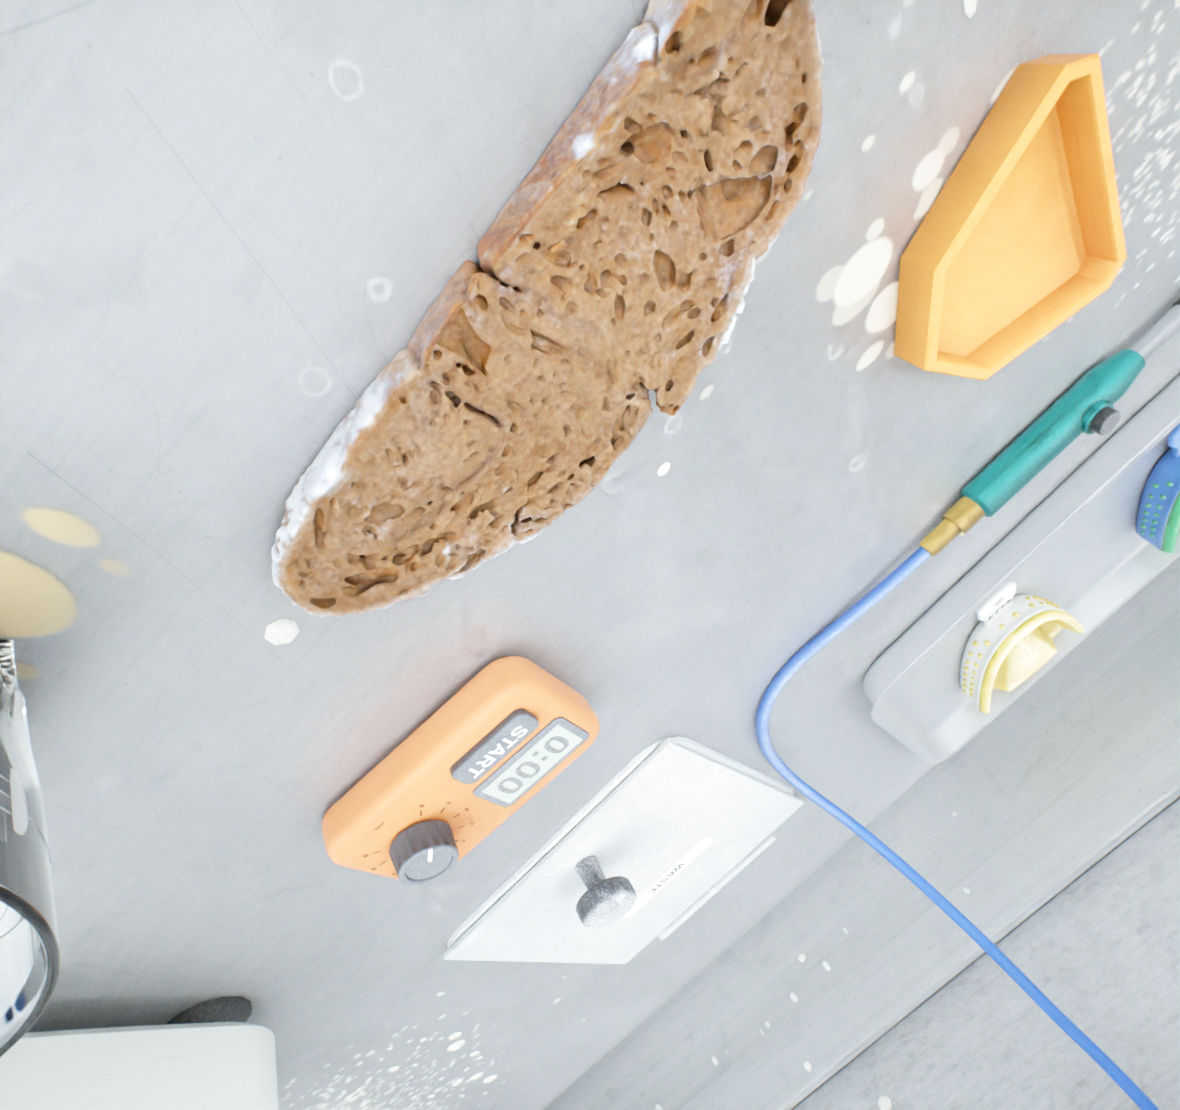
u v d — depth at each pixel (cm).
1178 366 33.7
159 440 16.0
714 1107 51.1
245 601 19.3
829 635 32.6
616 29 15.2
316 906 28.7
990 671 39.2
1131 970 42.6
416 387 16.5
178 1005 28.5
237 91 13.1
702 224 17.2
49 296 13.7
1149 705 45.3
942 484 30.7
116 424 15.4
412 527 18.7
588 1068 57.6
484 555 20.2
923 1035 47.2
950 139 20.5
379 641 22.1
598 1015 51.1
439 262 16.4
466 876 32.3
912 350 23.5
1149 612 47.3
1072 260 25.2
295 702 22.1
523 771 25.9
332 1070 37.8
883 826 51.8
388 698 23.7
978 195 20.3
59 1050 23.5
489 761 24.4
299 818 25.2
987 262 23.4
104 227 13.4
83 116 12.4
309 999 32.6
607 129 14.8
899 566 31.9
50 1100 22.5
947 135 20.4
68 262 13.5
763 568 28.5
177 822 22.8
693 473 23.8
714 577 27.5
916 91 19.2
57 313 13.9
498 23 14.2
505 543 20.1
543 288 16.4
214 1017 29.2
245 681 20.8
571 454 19.6
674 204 16.5
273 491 17.8
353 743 24.2
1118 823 43.9
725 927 52.0
